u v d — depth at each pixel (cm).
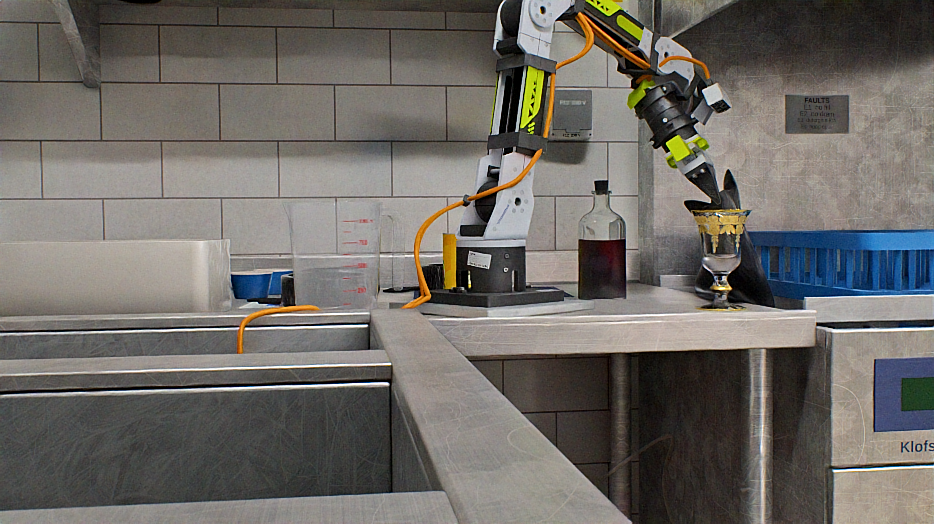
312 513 31.5
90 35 164.0
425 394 53.5
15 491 62.9
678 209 177.5
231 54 174.1
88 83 168.0
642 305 133.8
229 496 64.8
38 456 63.0
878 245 123.4
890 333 114.7
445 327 110.9
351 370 65.7
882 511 115.5
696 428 157.0
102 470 63.6
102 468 63.6
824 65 180.3
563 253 182.6
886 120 182.5
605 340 113.5
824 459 115.9
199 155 174.1
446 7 175.2
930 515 116.4
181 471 64.3
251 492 65.0
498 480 35.3
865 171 182.3
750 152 179.0
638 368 186.7
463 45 179.8
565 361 185.0
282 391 65.0
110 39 171.2
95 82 167.9
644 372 183.1
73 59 170.4
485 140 181.1
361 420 65.8
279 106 175.7
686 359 161.0
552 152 183.0
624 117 184.7
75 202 171.5
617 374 179.7
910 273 132.0
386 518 30.9
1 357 99.8
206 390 64.4
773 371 129.0
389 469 66.3
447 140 180.2
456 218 181.0
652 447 179.1
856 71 181.2
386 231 179.3
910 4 182.2
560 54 182.4
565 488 34.2
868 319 121.1
